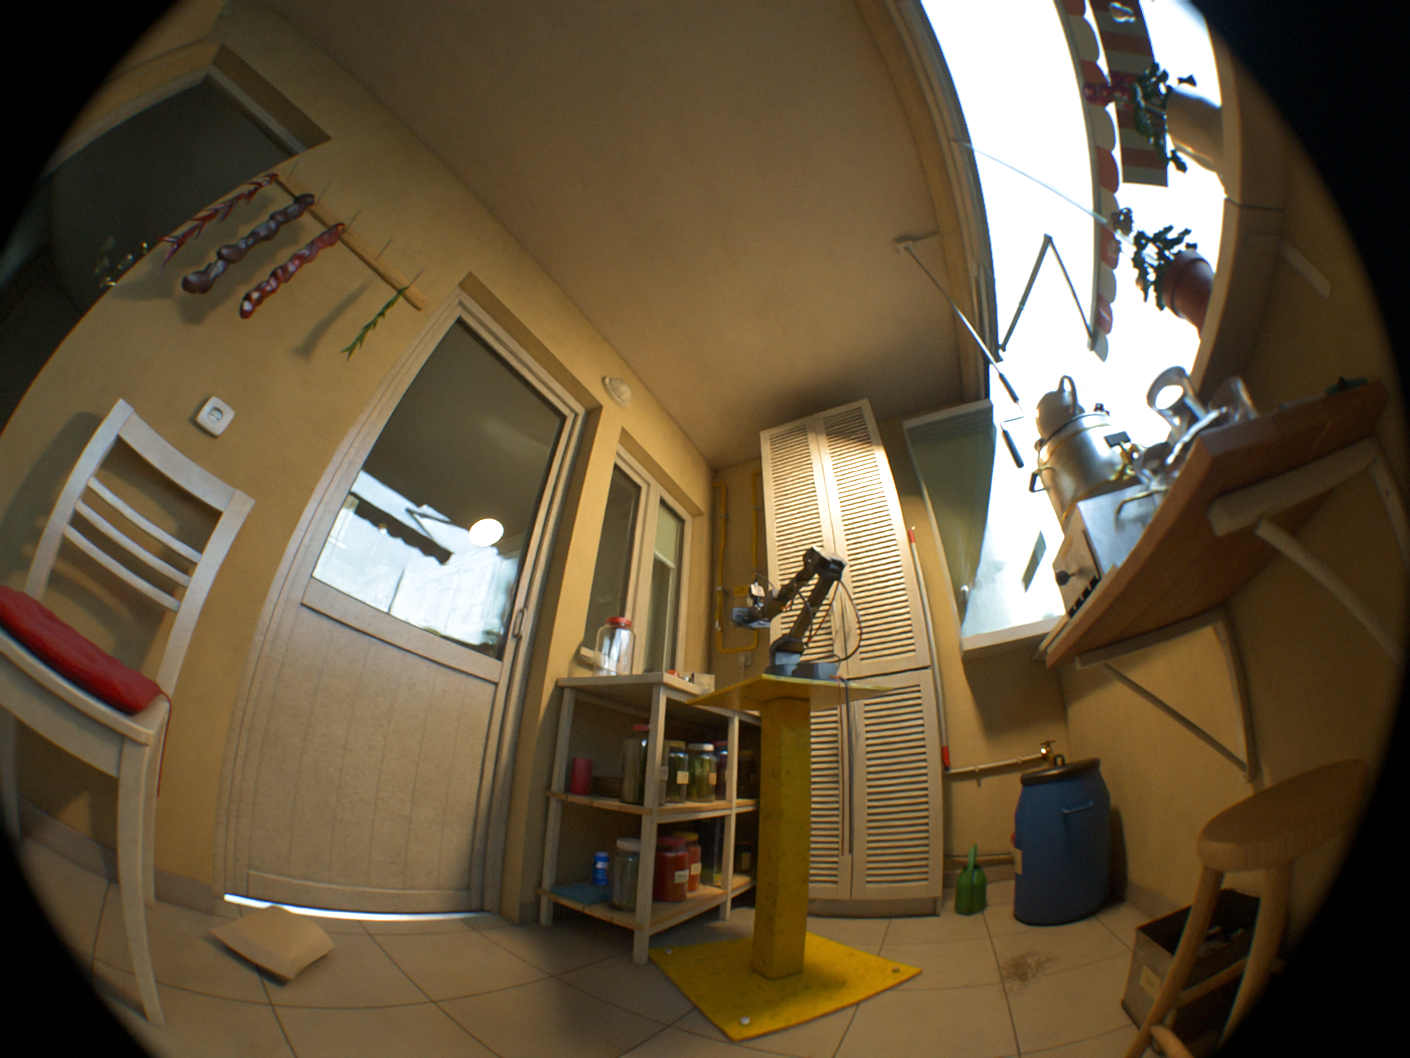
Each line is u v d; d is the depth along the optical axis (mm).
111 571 302
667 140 1253
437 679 1139
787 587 1243
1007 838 1175
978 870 967
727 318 2017
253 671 645
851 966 702
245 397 646
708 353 2219
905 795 1222
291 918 397
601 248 1703
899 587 1606
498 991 528
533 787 1180
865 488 1905
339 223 772
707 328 2079
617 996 603
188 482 491
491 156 1262
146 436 391
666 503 2598
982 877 942
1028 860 760
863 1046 365
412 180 1106
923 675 1394
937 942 743
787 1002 566
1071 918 544
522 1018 449
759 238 1623
